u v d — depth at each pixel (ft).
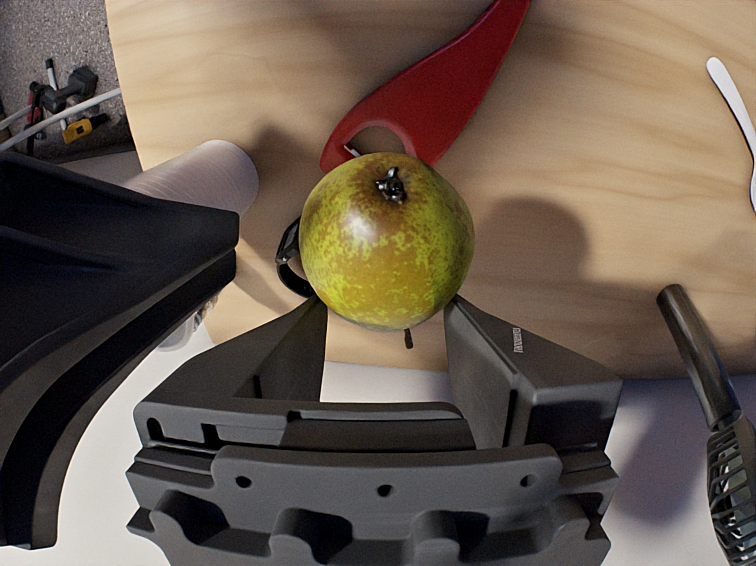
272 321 0.335
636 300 0.857
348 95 0.672
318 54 0.626
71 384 0.262
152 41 0.623
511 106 0.633
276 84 0.673
